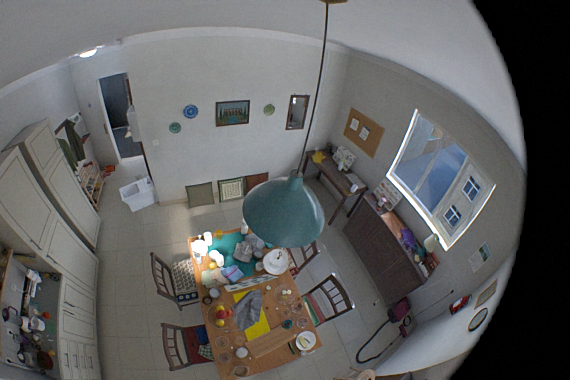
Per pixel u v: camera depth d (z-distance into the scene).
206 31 1.746
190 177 3.080
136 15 0.595
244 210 0.708
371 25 0.397
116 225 2.922
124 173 4.004
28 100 1.539
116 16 0.510
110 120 5.679
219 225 2.992
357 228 2.392
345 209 3.102
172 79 2.064
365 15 0.319
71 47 0.950
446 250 1.013
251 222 0.657
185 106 2.328
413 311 1.274
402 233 1.662
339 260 2.376
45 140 1.562
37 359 0.476
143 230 2.882
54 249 1.357
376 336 1.309
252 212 0.670
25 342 0.536
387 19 0.257
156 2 0.445
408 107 1.527
